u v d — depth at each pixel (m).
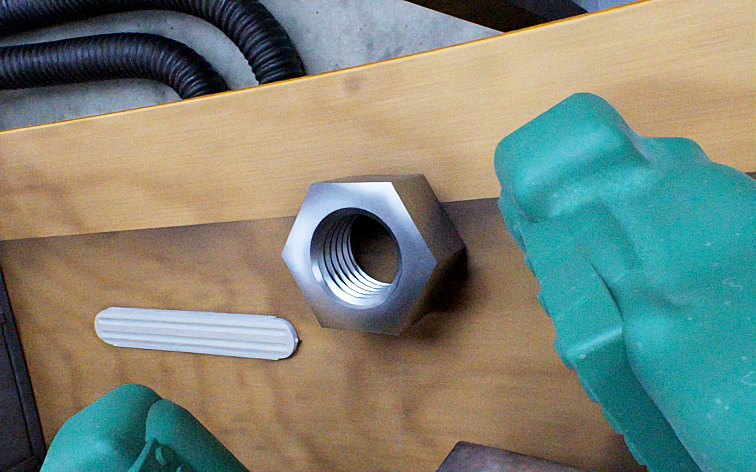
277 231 0.155
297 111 0.146
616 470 0.130
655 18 0.112
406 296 0.124
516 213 0.082
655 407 0.057
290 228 0.153
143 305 0.179
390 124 0.137
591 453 0.131
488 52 0.125
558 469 0.107
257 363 0.166
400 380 0.148
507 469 0.107
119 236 0.178
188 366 0.176
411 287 0.123
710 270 0.057
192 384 0.177
